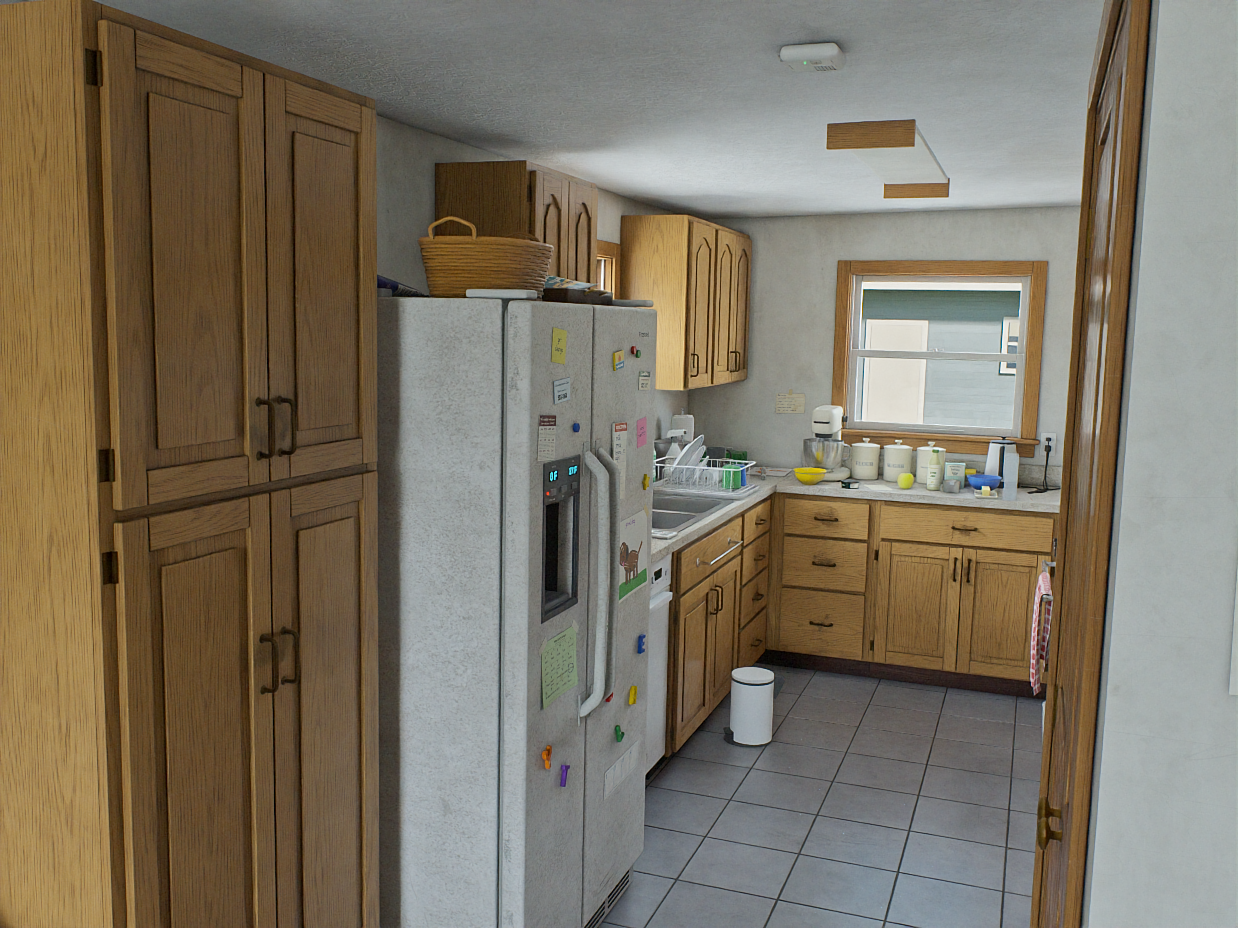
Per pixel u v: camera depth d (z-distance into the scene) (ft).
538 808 8.350
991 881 11.121
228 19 7.111
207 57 5.945
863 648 17.308
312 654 7.179
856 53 7.974
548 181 11.243
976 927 10.252
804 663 17.914
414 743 8.376
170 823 6.063
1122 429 2.871
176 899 6.138
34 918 5.977
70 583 5.635
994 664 16.587
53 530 5.638
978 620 16.629
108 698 5.663
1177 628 2.727
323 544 7.217
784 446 19.411
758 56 8.063
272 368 6.611
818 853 11.636
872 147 10.512
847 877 11.139
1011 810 12.810
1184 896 2.786
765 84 8.967
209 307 6.091
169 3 6.765
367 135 7.375
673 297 16.058
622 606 9.818
